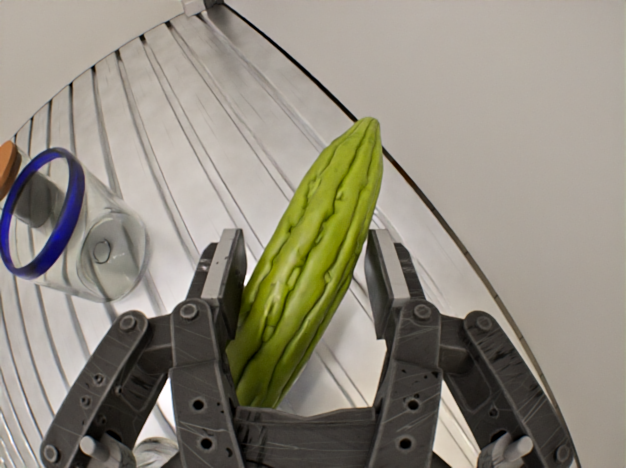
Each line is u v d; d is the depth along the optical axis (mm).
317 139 267
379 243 107
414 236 229
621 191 77
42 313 211
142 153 262
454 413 182
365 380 195
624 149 67
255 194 243
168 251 228
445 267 220
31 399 176
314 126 265
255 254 239
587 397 132
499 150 143
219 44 316
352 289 228
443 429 178
